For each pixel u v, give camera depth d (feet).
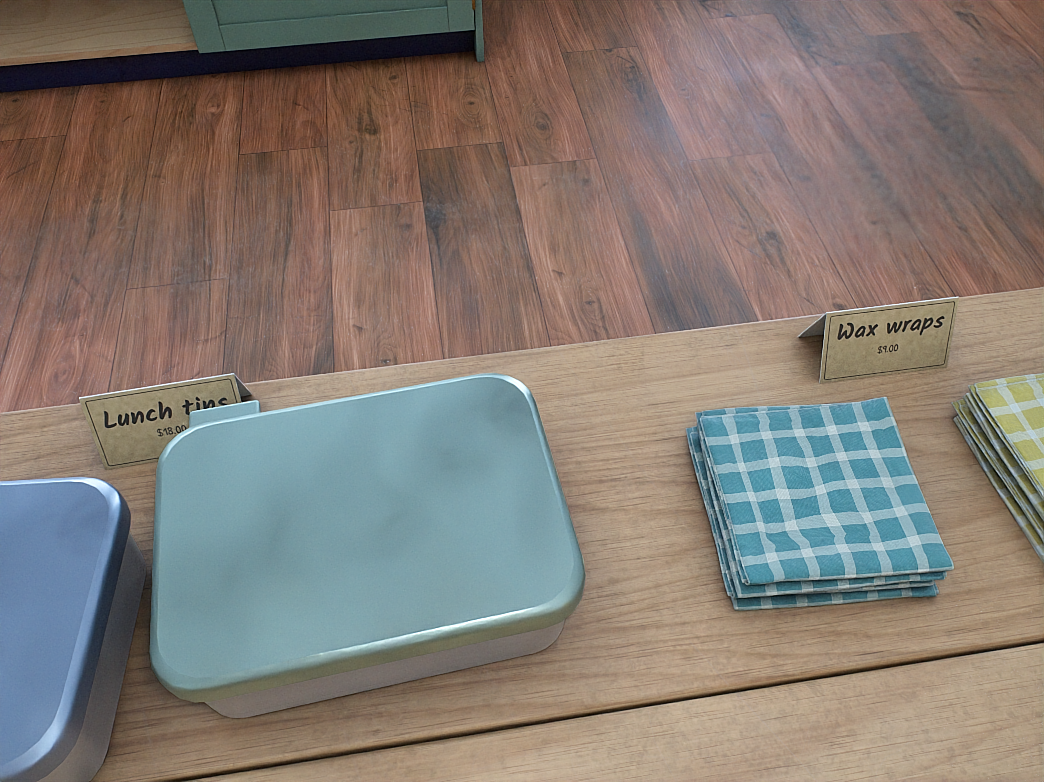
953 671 1.257
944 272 5.417
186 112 6.489
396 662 1.159
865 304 5.250
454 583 1.137
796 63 6.869
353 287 5.353
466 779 1.169
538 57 6.934
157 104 6.554
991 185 5.936
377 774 1.173
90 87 6.695
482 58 6.876
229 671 1.066
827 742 1.197
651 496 1.440
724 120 6.406
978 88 6.649
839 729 1.208
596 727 1.210
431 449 1.267
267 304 5.266
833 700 1.232
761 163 6.092
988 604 1.321
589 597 1.330
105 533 1.186
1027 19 7.266
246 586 1.135
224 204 5.839
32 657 1.078
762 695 1.237
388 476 1.239
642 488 1.450
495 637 1.129
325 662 1.078
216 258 5.516
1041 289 1.733
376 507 1.208
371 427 1.292
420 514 1.201
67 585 1.138
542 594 1.127
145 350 5.042
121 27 6.621
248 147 6.224
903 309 1.540
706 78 6.744
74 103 6.565
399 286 5.357
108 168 6.081
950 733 1.204
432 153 6.174
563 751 1.191
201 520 1.196
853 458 1.391
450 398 1.325
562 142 6.248
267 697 1.156
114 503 1.217
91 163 6.116
